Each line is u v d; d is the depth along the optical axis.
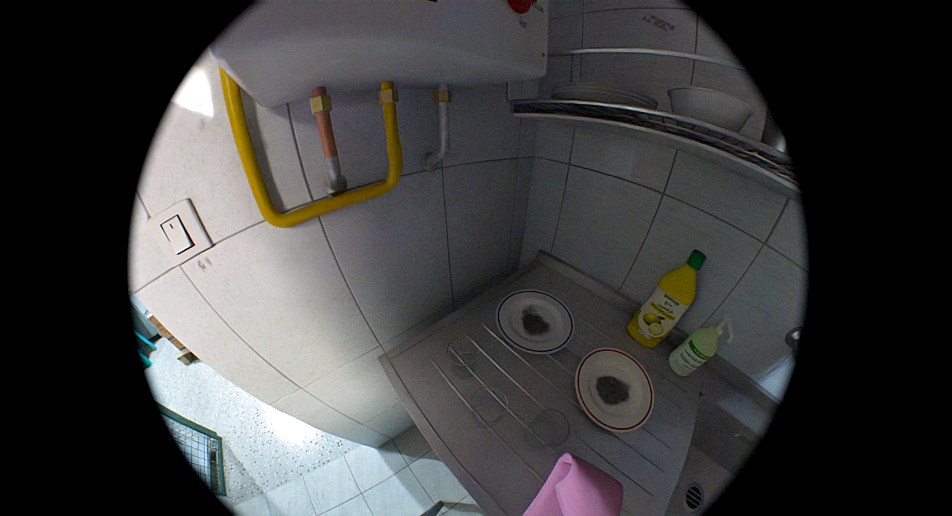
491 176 0.489
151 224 0.088
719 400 0.233
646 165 0.332
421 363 0.404
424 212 0.417
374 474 0.705
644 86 0.252
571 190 0.512
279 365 0.321
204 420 0.602
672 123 0.249
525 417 0.310
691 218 0.294
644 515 0.131
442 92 0.247
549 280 0.610
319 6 0.053
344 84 0.171
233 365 0.242
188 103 0.077
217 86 0.095
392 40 0.097
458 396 0.348
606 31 0.234
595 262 0.540
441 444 0.273
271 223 0.213
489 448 0.270
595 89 0.206
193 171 0.119
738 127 0.109
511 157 0.501
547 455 0.252
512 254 0.735
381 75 0.170
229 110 0.112
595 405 0.299
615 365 0.364
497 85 0.361
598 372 0.360
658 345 0.390
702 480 0.187
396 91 0.210
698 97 0.125
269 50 0.056
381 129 0.279
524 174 0.568
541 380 0.366
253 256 0.227
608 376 0.349
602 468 0.216
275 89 0.112
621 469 0.204
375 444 0.787
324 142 0.191
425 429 0.293
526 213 0.671
